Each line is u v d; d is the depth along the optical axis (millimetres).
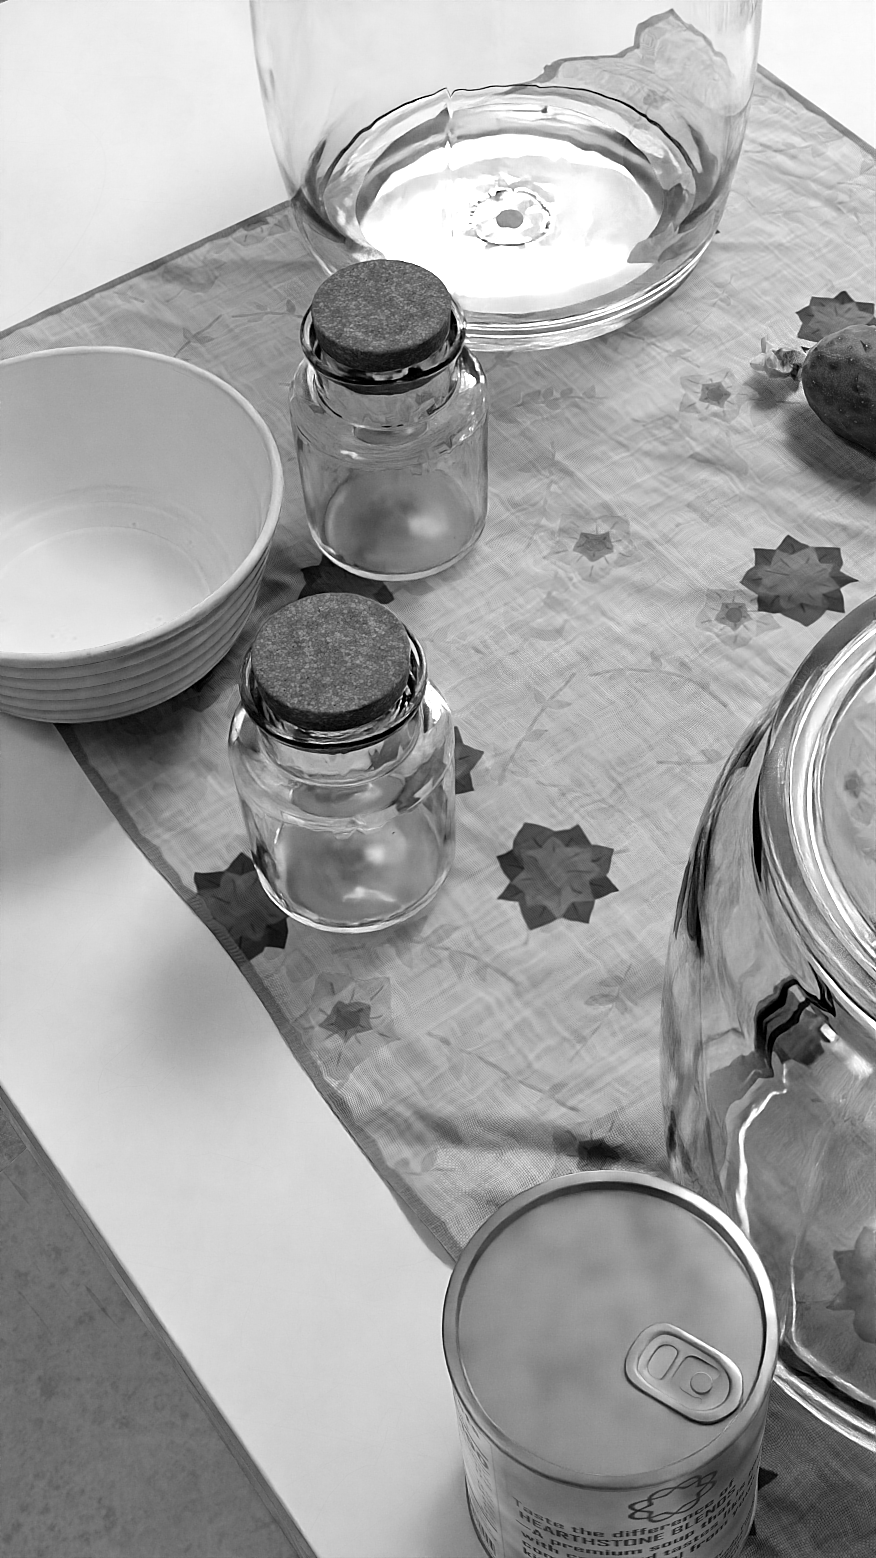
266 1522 1040
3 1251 1115
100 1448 1067
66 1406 1078
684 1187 576
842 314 931
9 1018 745
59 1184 727
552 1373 553
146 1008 745
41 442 842
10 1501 1060
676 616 836
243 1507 1045
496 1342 558
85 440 845
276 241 974
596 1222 576
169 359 820
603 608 840
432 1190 697
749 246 959
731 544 857
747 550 855
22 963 757
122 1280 738
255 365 928
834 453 884
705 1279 565
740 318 932
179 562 845
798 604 837
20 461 843
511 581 850
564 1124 707
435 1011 738
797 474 878
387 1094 721
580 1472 534
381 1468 648
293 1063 730
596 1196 580
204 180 1003
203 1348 673
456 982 745
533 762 798
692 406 903
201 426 826
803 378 877
